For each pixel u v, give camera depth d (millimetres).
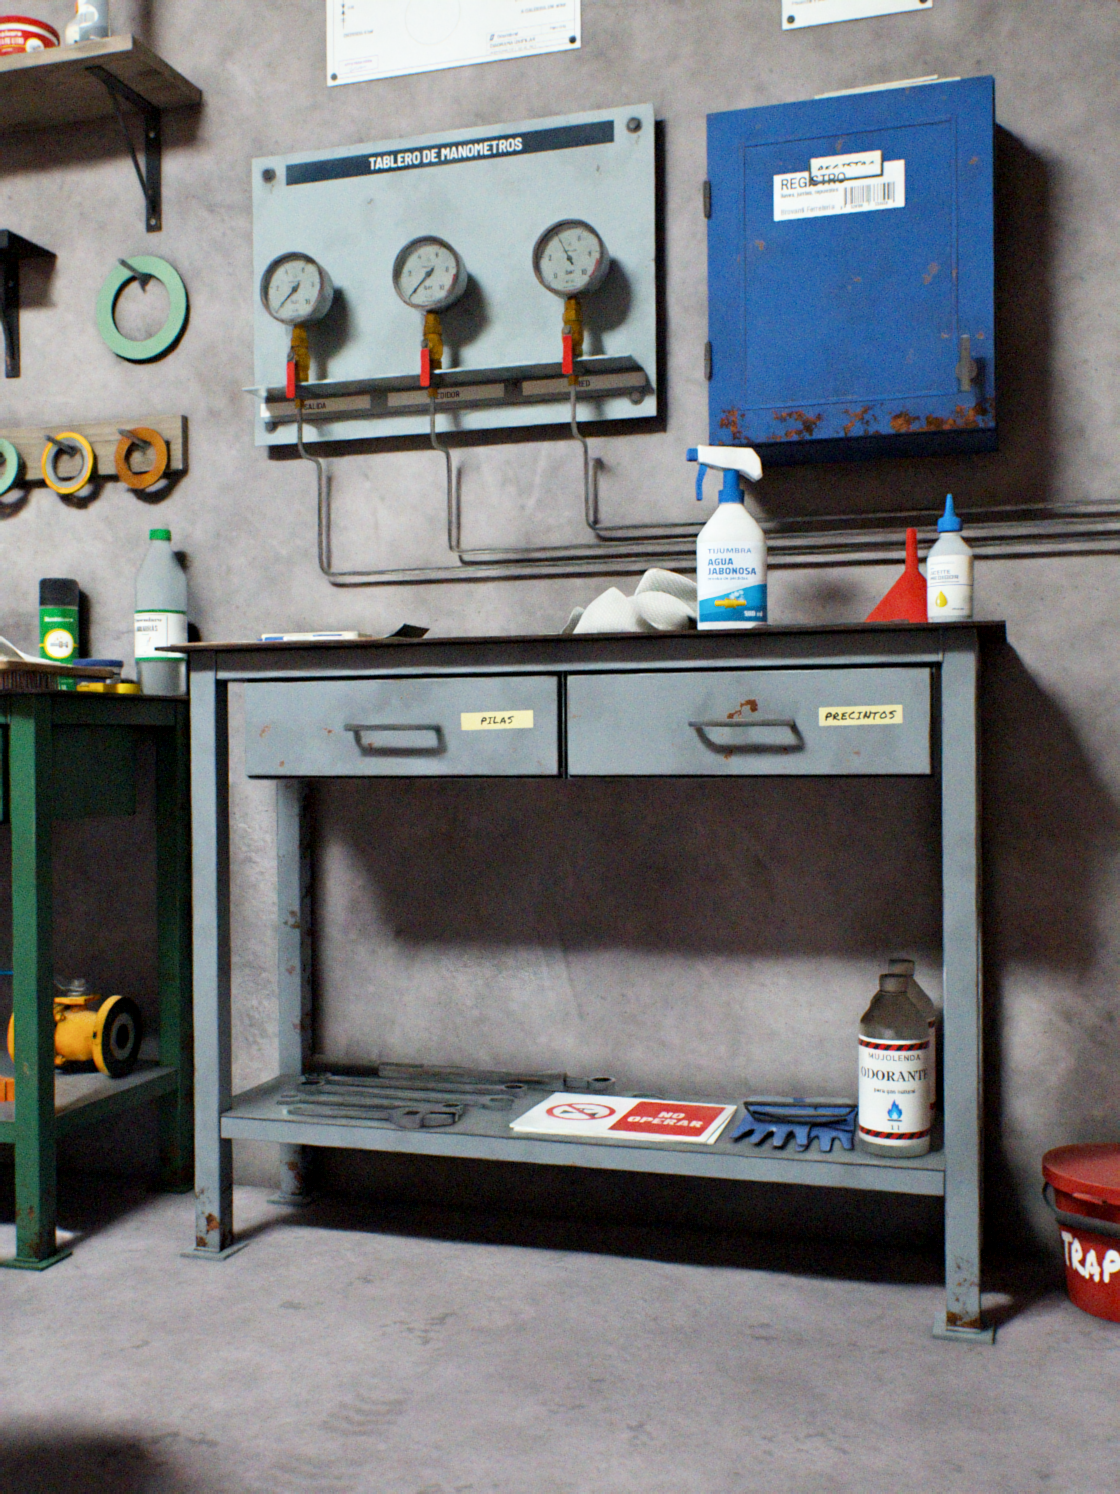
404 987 2321
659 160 2189
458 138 2248
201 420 2421
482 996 2282
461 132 2247
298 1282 1971
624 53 2204
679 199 2181
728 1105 2078
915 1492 1406
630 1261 2041
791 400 1973
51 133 2502
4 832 2541
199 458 2423
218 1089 2074
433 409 2200
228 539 2408
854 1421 1554
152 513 2450
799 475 2131
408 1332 1800
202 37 2415
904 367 1929
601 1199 2228
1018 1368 1682
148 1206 2303
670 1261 2039
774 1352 1732
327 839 2359
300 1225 2206
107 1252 2094
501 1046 2274
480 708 1949
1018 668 2043
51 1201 2063
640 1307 1874
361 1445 1510
